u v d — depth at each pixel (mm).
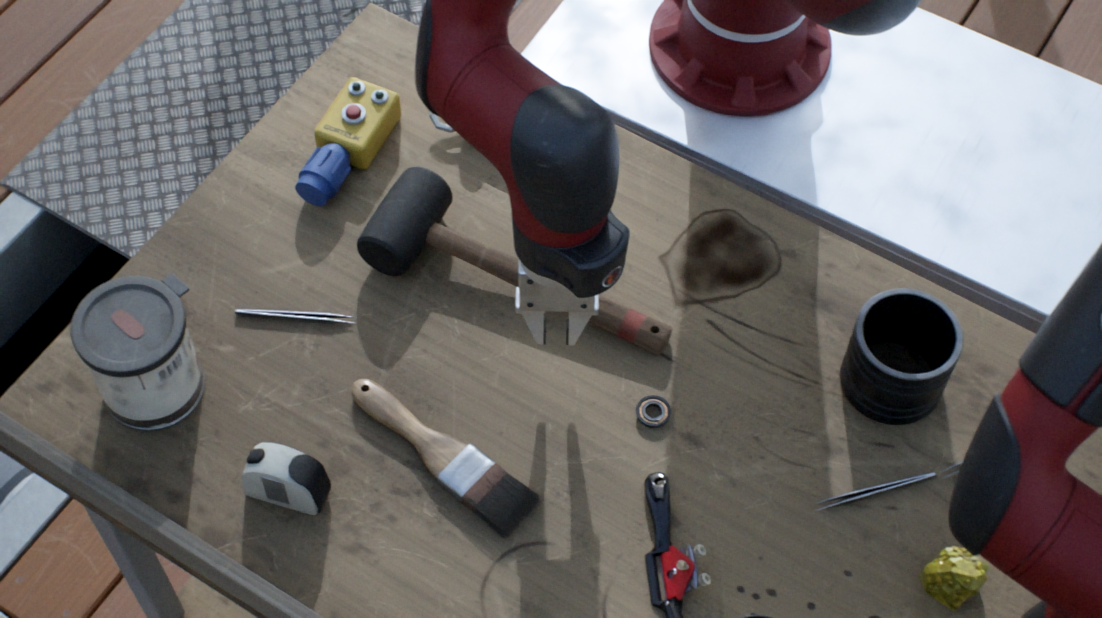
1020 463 1069
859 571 1458
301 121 1732
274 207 1670
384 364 1570
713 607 1439
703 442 1528
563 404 1548
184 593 2019
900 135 1744
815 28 1801
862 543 1473
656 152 1713
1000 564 1101
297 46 2832
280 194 1679
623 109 1760
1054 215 1688
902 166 1721
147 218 2631
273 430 1530
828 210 1689
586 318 1489
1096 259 1056
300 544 1468
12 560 2314
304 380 1560
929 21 1833
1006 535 1083
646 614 1435
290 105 1743
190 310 1602
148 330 1450
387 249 1577
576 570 1457
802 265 1637
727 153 1728
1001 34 2869
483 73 1278
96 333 1448
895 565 1462
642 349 1582
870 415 1536
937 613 1437
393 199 1604
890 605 1441
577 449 1522
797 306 1611
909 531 1480
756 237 1655
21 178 2672
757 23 1682
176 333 1445
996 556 1097
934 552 1469
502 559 1462
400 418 1518
